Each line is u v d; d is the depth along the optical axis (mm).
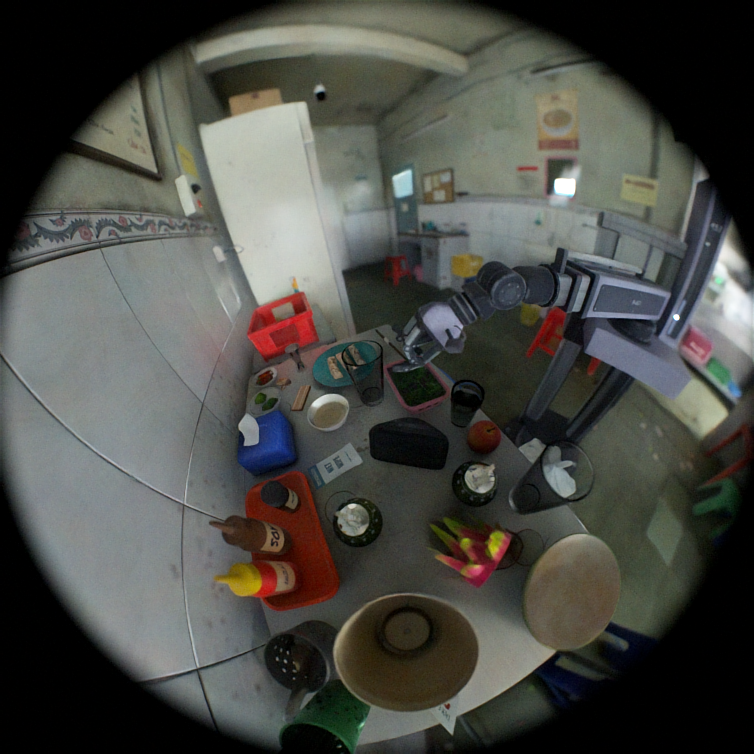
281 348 800
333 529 292
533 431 852
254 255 964
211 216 662
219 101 659
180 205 378
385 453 378
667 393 231
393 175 2899
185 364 361
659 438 621
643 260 642
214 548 219
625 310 249
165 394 271
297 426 486
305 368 647
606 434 827
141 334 233
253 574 156
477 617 161
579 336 522
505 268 268
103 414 127
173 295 353
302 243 1042
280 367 686
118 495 110
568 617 100
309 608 199
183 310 393
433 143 1775
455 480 321
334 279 1265
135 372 206
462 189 1937
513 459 342
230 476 380
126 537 91
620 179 466
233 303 802
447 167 1890
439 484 340
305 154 711
